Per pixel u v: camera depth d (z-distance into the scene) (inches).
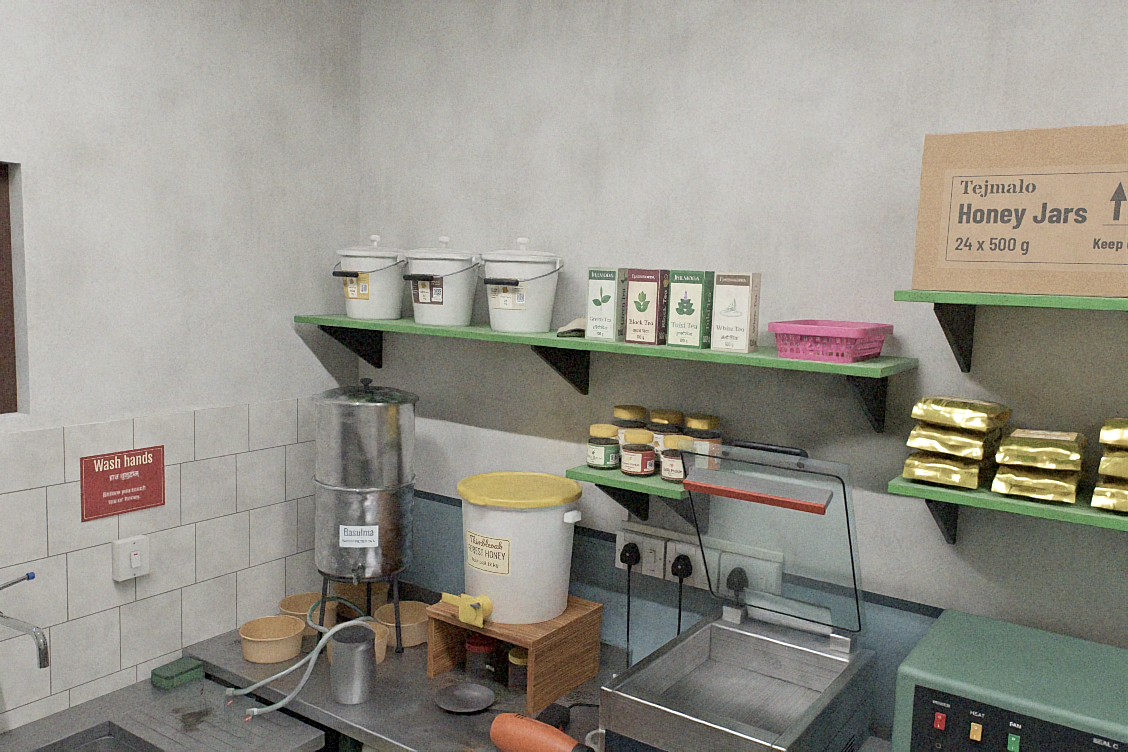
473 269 85.64
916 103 67.07
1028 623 65.53
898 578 70.39
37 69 72.10
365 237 100.10
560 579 79.80
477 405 92.90
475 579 79.29
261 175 89.57
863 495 71.40
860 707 66.72
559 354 80.54
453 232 92.95
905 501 69.64
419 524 98.80
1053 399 63.52
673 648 68.08
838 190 70.70
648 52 78.99
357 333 96.62
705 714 58.10
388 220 97.95
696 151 77.15
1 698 74.12
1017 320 64.40
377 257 88.90
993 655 58.56
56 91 73.38
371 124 98.27
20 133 71.50
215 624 89.80
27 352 73.53
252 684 81.09
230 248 87.49
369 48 97.56
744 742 55.67
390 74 96.15
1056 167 52.51
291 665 84.12
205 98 83.96
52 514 75.90
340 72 96.36
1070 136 52.04
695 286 69.28
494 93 88.67
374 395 84.50
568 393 86.44
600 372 84.23
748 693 67.74
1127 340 60.85
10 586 73.79
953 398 62.09
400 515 86.29
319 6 93.41
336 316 93.58
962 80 65.24
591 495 85.84
